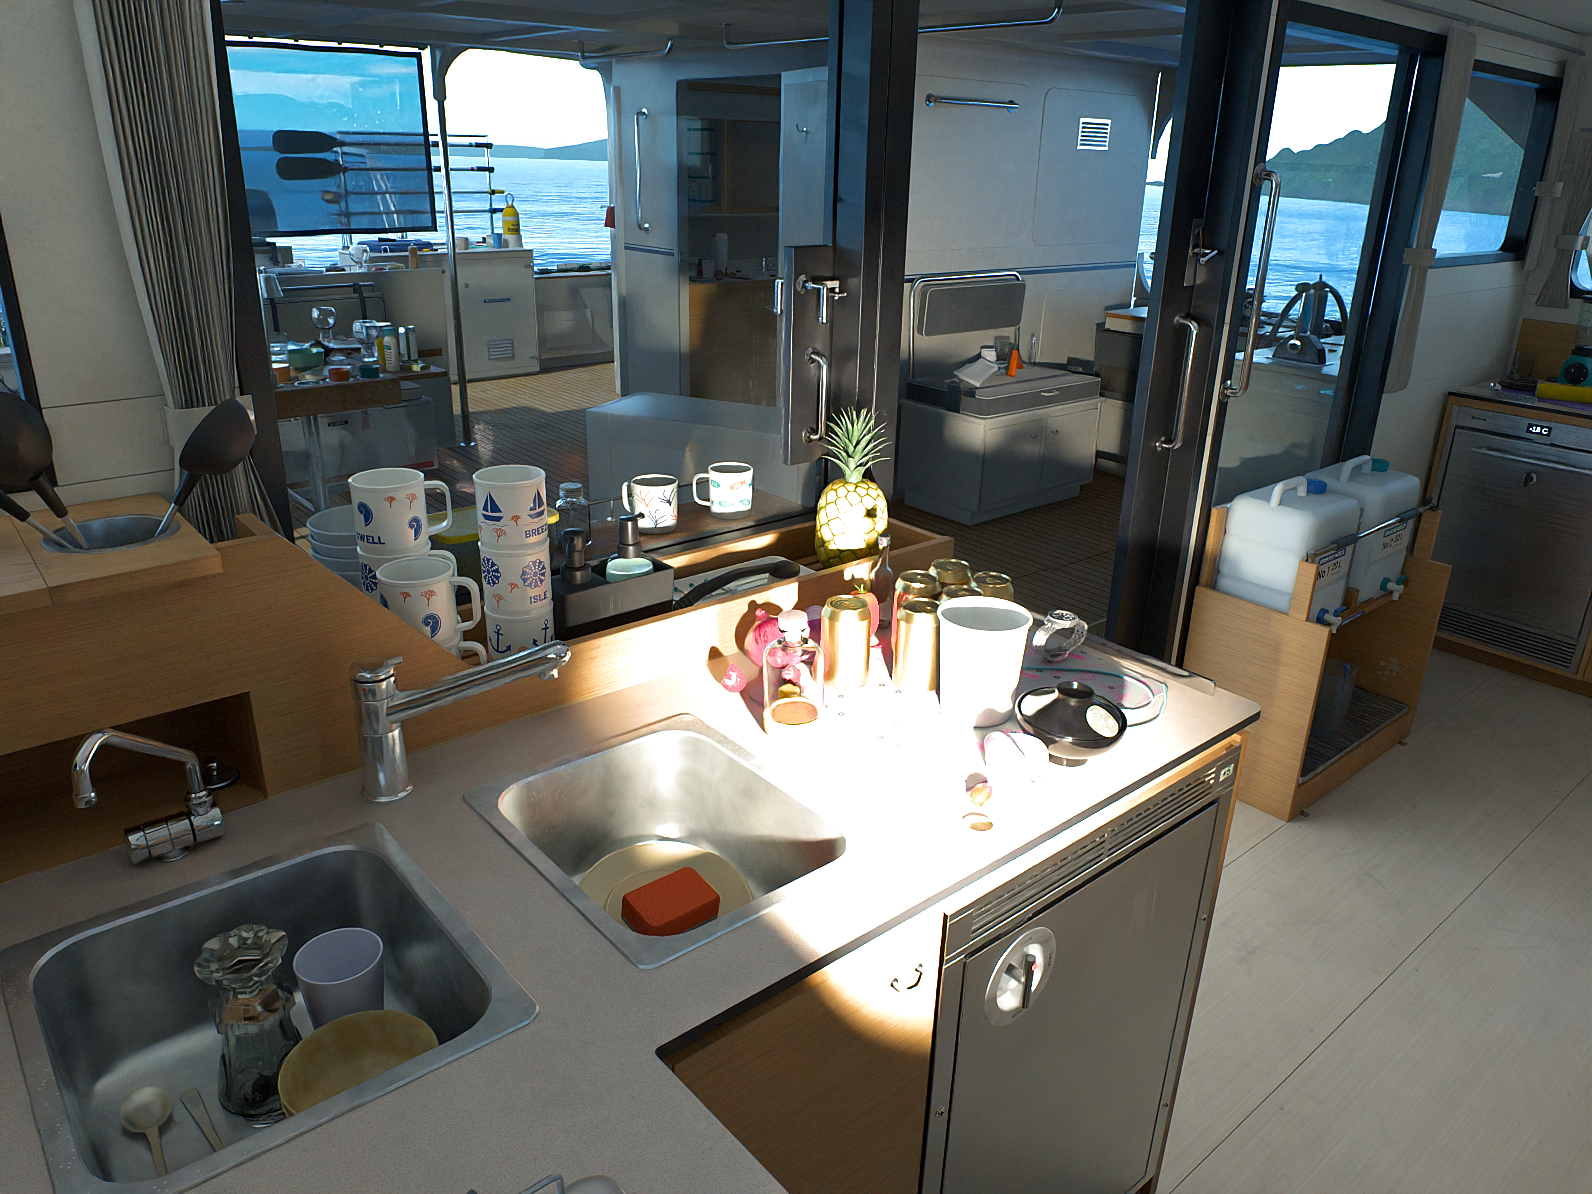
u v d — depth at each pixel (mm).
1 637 993
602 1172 773
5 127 1068
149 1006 1038
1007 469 5053
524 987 944
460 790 1230
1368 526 2945
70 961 979
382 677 1156
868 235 1827
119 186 1115
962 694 1380
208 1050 1058
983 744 1352
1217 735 1392
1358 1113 1966
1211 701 1478
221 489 1259
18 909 1016
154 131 1129
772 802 1269
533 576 1399
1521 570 3592
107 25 1068
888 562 1748
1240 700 1483
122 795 1200
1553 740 3288
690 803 1387
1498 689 3608
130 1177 920
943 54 4841
